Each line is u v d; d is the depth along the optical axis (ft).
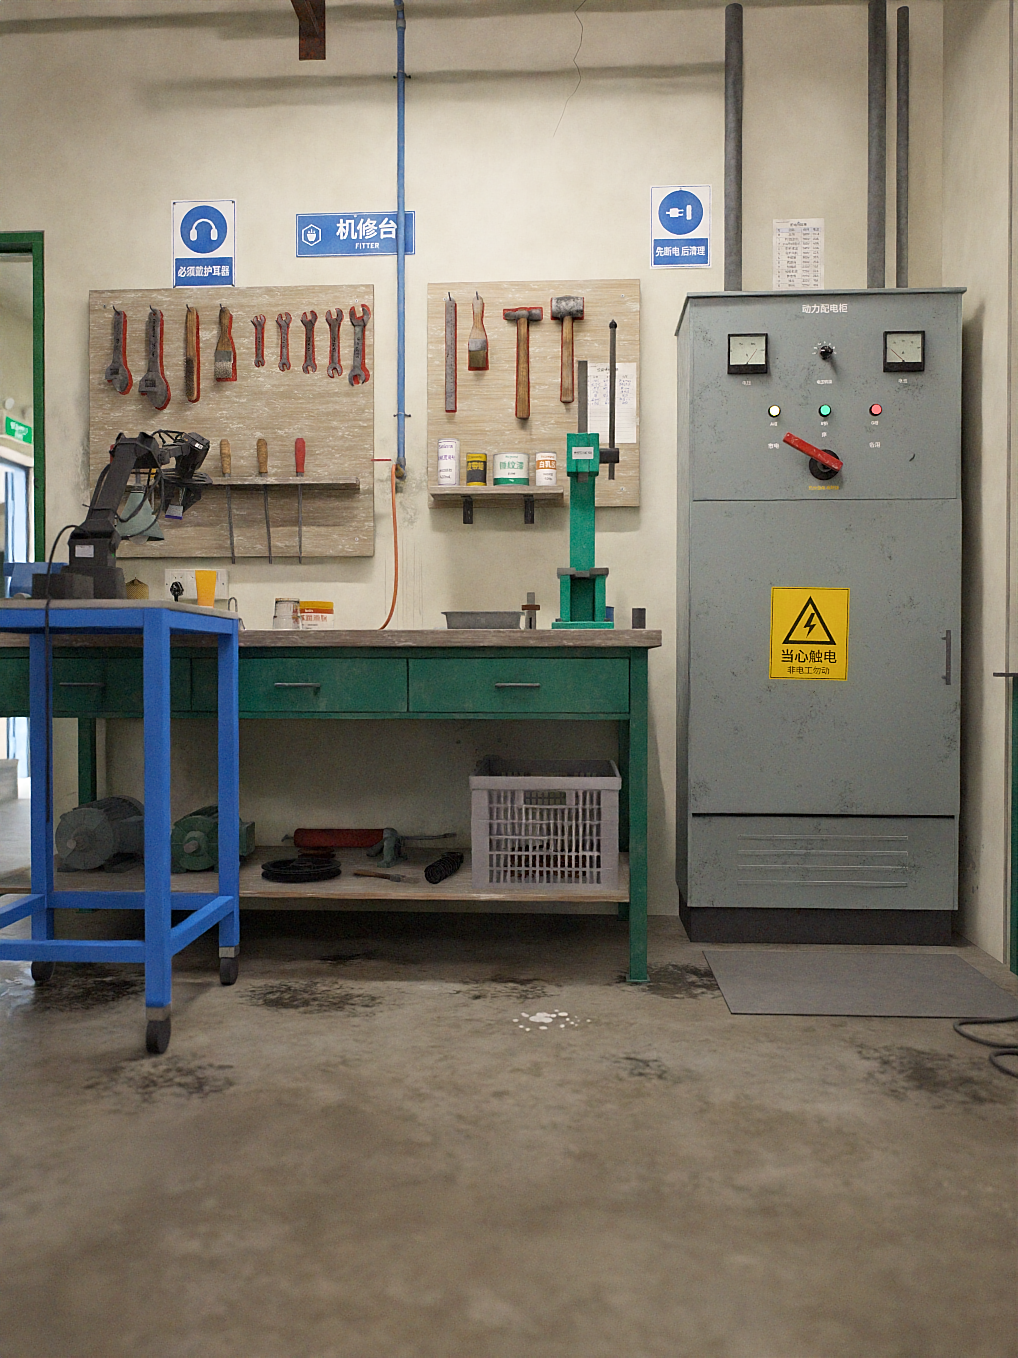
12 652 8.478
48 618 6.529
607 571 8.412
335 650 8.326
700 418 9.245
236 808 8.112
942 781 9.115
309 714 8.346
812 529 9.146
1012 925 8.447
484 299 10.310
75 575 6.843
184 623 6.995
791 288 10.246
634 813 8.200
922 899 9.198
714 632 9.208
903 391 9.141
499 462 10.001
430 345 10.347
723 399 9.231
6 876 8.947
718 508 9.190
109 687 8.426
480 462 10.061
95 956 6.649
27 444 21.824
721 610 9.202
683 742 9.663
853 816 9.276
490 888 8.472
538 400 10.295
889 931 9.283
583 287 10.253
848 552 9.131
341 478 10.220
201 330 10.477
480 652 8.260
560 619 8.451
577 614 8.888
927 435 9.135
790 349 9.191
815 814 9.402
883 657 9.128
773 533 9.166
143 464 8.032
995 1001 7.671
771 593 9.173
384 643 8.196
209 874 9.045
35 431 10.701
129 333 10.519
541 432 10.298
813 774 9.178
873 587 9.123
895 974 8.348
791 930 9.333
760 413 9.214
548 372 10.285
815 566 9.149
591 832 9.979
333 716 8.335
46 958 6.664
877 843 9.213
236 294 10.451
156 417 10.516
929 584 9.096
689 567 9.270
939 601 9.093
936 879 9.189
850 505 9.124
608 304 10.241
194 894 8.124
